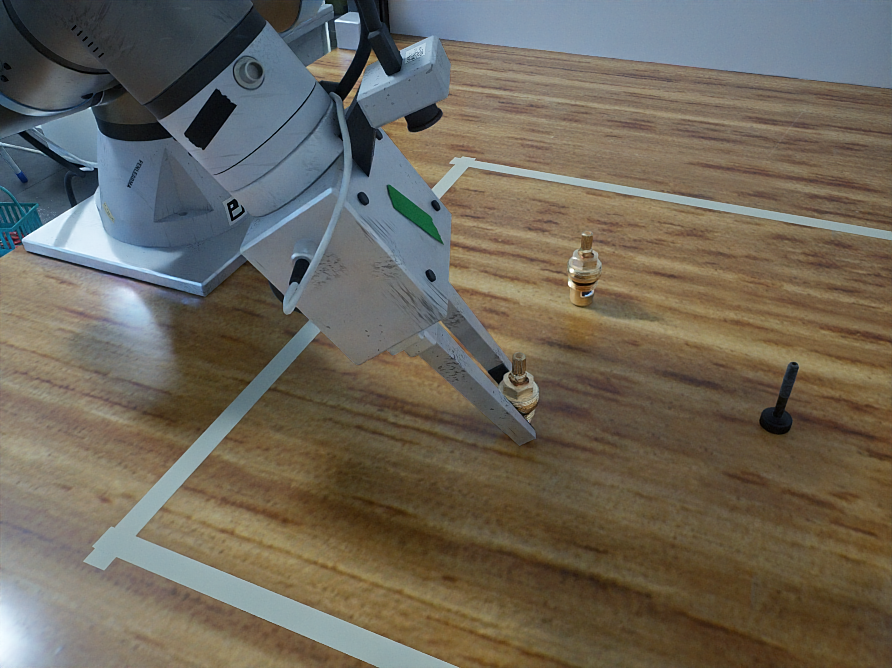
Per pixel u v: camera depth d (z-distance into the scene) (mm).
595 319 545
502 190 698
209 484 435
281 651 355
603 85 891
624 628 360
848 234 625
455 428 465
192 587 383
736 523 405
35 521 418
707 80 894
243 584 383
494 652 352
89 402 491
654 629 359
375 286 345
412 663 349
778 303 554
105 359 524
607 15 935
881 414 465
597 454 445
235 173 329
